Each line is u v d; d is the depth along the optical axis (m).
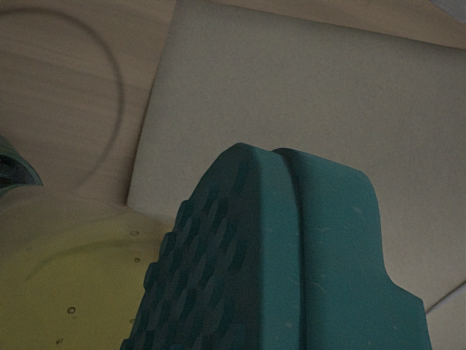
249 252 0.087
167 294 0.108
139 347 0.108
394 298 0.086
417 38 0.374
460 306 0.400
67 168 0.341
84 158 0.342
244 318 0.083
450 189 0.393
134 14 0.329
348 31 0.362
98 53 0.330
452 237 0.395
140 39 0.333
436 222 0.392
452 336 0.403
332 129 0.371
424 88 0.381
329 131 0.371
